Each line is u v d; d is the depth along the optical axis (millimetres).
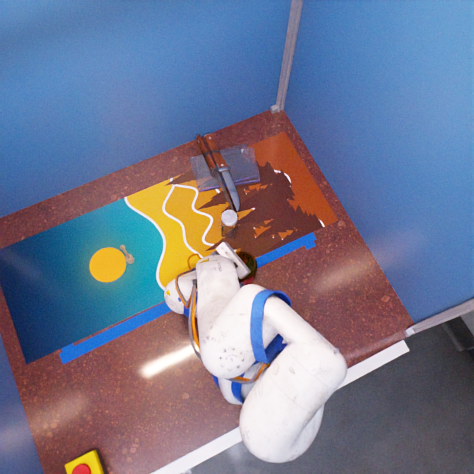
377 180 1087
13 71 890
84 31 884
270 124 1423
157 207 1315
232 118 1389
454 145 793
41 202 1313
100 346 1180
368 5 849
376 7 831
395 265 1183
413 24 763
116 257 1261
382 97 929
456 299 988
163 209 1314
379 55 881
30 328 1189
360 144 1090
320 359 573
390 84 887
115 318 1204
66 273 1242
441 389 1954
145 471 1084
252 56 1177
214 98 1260
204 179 1350
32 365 1159
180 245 1278
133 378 1155
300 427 588
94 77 997
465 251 889
